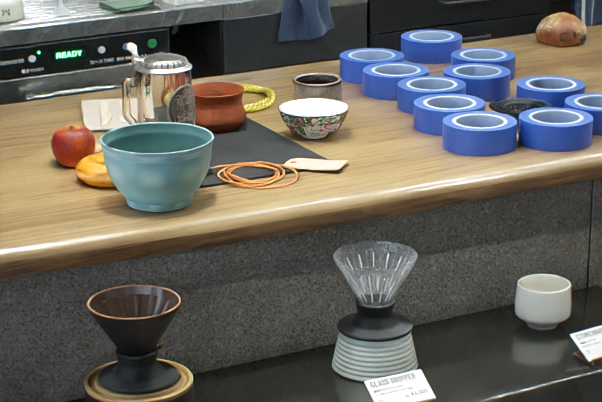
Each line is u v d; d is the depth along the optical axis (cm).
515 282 271.2
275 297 250.2
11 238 229.6
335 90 282.0
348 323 246.5
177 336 244.3
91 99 299.5
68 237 229.7
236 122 276.3
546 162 260.3
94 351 238.6
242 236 238.5
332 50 444.1
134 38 416.2
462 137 263.2
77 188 250.4
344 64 308.6
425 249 260.4
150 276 239.0
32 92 408.1
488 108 290.5
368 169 257.7
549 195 268.7
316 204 242.9
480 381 243.7
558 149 265.2
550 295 257.6
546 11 474.6
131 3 420.9
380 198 246.7
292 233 248.0
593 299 273.5
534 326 261.8
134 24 414.6
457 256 263.8
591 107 274.5
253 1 428.0
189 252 240.8
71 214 239.0
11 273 226.4
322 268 252.5
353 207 244.8
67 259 228.4
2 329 230.7
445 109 274.2
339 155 264.9
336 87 282.0
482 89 293.8
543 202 268.6
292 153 264.9
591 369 247.1
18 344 232.6
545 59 324.3
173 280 241.0
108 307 230.3
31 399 236.3
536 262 271.9
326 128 270.7
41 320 233.1
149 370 228.1
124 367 228.1
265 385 243.4
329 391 241.2
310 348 256.2
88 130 259.7
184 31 449.2
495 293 269.9
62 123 284.7
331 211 243.4
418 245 259.6
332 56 444.7
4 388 233.7
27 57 404.5
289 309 252.1
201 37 439.9
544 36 335.3
